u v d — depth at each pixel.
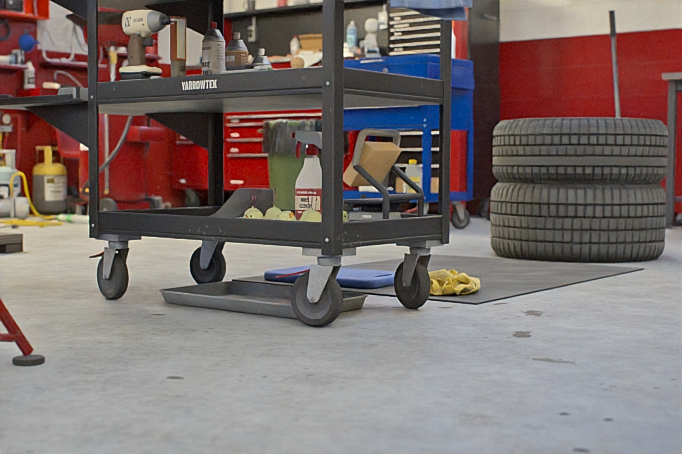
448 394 1.596
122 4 3.122
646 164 3.810
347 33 7.274
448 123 2.504
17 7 7.020
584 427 1.397
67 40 7.373
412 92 2.380
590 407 1.514
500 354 1.939
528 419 1.440
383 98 2.315
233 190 8.591
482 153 6.958
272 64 7.516
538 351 1.973
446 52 2.484
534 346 2.028
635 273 3.442
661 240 3.948
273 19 8.330
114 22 6.288
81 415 1.447
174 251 4.215
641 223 3.813
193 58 8.460
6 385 1.640
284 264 3.687
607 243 3.779
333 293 2.219
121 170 6.360
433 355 1.925
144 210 2.780
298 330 2.209
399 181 5.818
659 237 3.903
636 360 1.886
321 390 1.619
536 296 2.814
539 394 1.599
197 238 2.414
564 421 1.430
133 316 2.398
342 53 2.160
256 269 3.503
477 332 2.196
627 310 2.547
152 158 8.150
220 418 1.436
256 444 1.303
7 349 1.960
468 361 1.868
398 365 1.827
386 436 1.345
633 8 6.630
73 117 2.692
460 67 5.658
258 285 2.775
